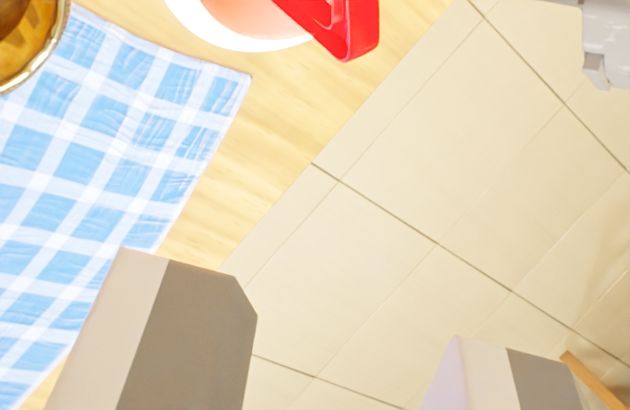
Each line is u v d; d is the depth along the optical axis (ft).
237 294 0.210
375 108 6.510
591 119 7.910
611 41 1.204
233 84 1.904
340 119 2.122
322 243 7.020
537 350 9.708
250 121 1.989
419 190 7.261
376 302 7.789
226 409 0.179
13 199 1.780
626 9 1.178
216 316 0.197
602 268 9.447
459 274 8.189
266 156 2.069
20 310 1.949
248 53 1.887
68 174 1.823
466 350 0.212
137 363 0.177
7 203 1.776
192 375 0.179
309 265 7.084
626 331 10.547
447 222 7.676
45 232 1.871
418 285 7.964
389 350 8.291
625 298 10.079
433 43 6.448
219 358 0.186
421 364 8.696
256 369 7.461
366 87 2.108
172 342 0.186
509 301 8.875
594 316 9.943
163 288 0.201
